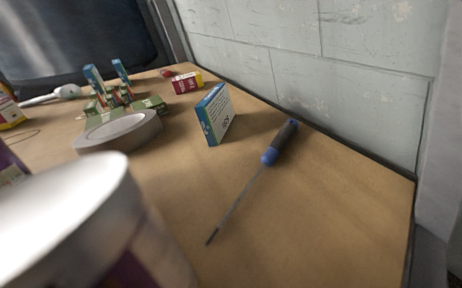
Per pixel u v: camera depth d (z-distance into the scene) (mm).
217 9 558
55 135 389
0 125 415
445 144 165
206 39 717
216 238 200
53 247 57
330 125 379
